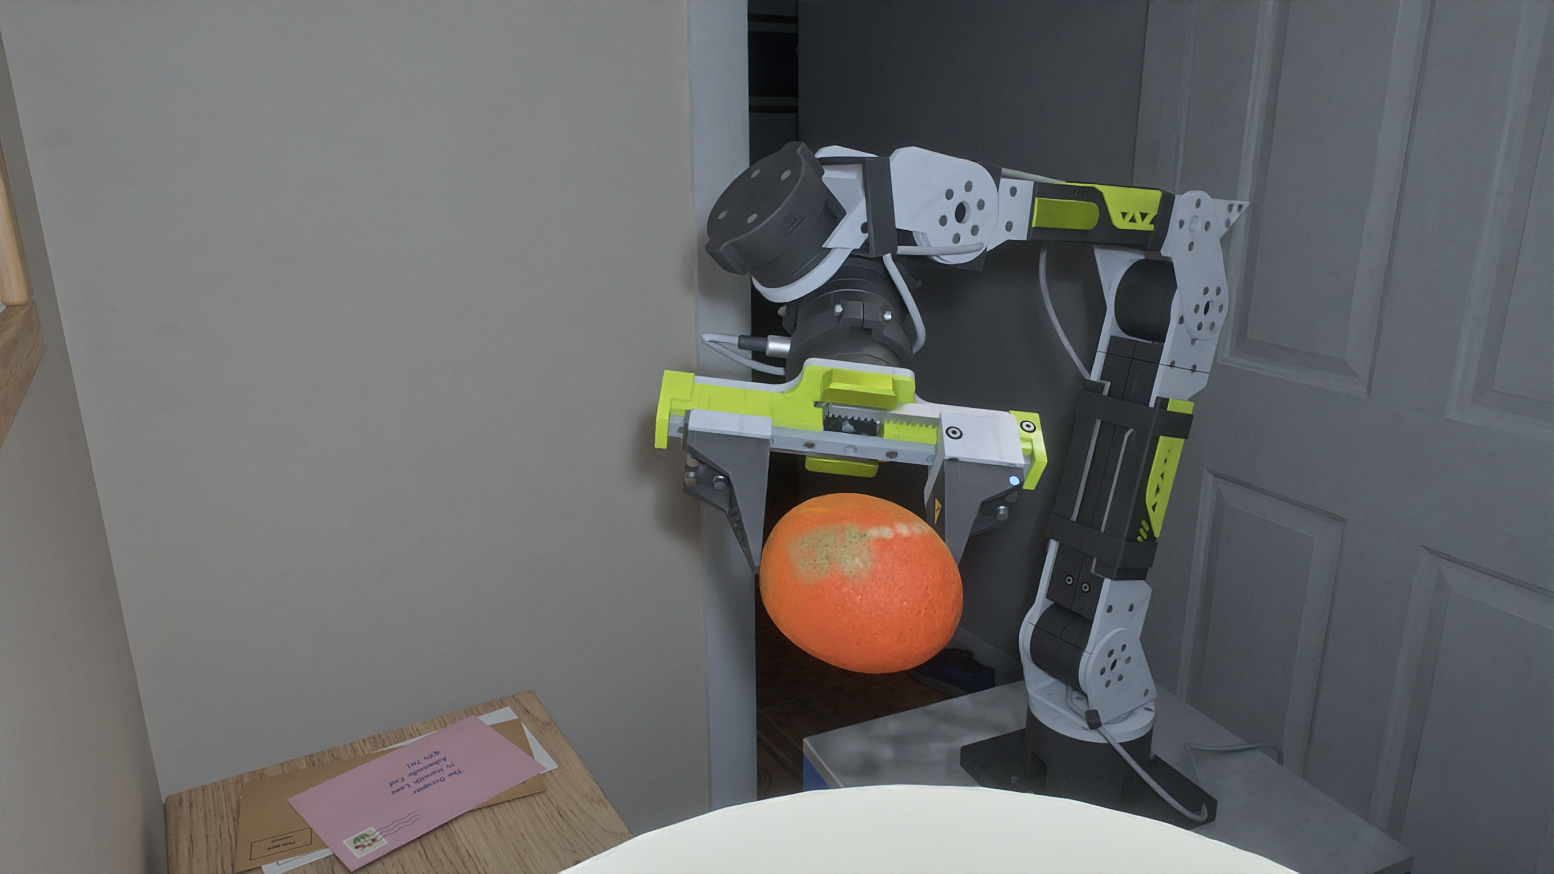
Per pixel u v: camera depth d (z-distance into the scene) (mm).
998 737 839
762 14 3787
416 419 985
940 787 252
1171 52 1509
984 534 2350
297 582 963
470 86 938
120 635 839
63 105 783
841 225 494
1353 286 1276
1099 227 601
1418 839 1293
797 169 487
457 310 981
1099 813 243
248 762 979
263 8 837
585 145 1009
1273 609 1447
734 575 1216
